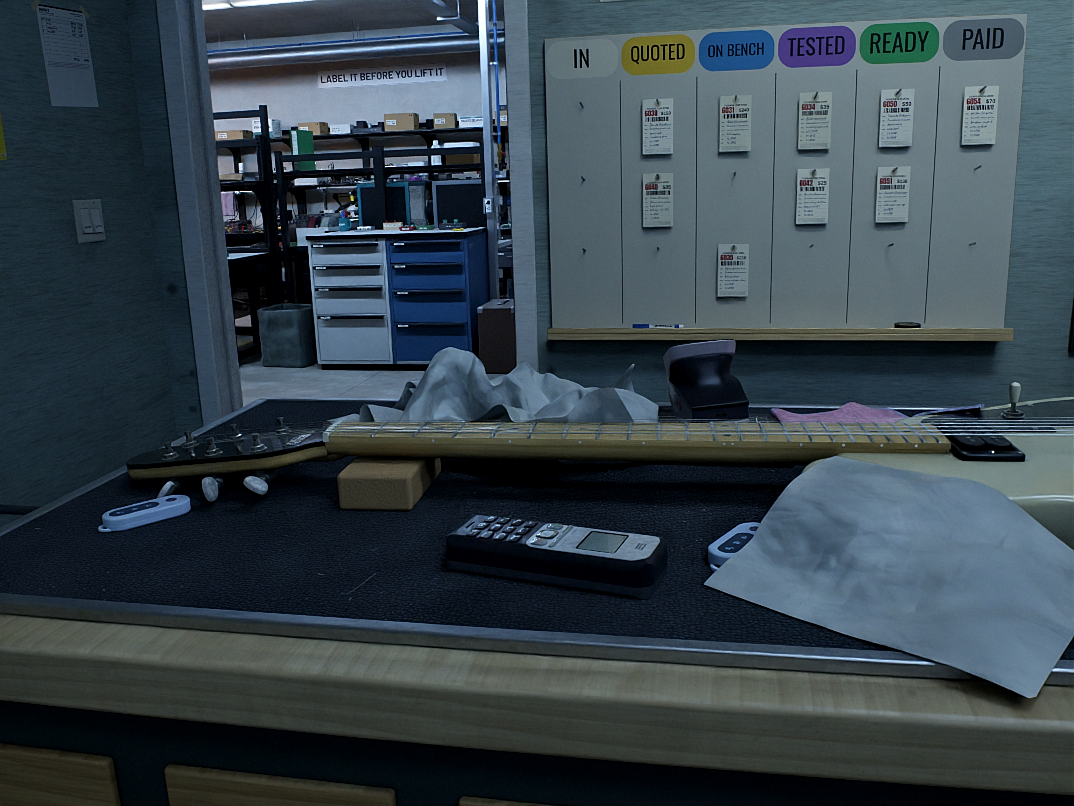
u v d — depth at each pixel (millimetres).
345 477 701
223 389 2875
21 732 576
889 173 2290
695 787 491
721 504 694
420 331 6019
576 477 770
